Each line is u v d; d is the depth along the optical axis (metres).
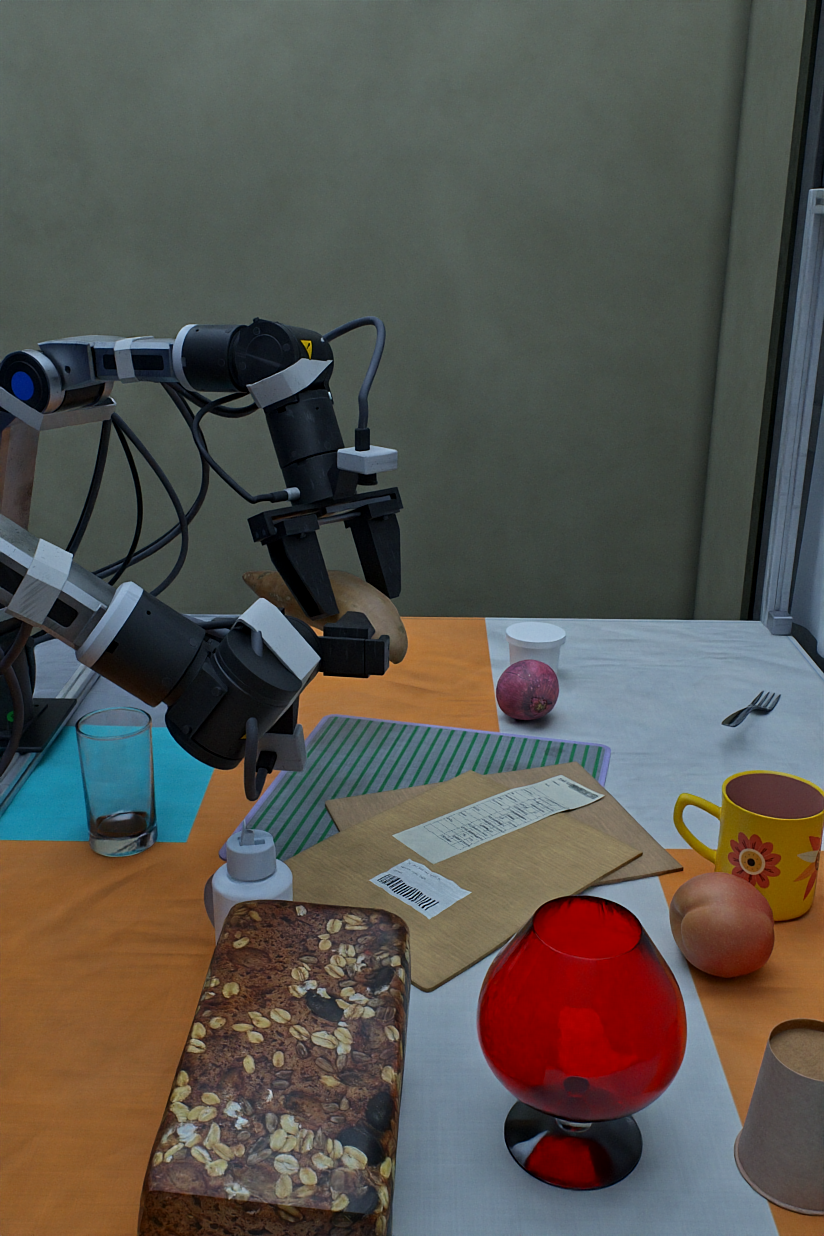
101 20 2.342
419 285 2.512
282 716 0.843
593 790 1.178
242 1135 0.591
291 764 0.855
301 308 2.529
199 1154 0.576
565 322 2.537
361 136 2.412
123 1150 0.735
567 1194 0.705
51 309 2.532
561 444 2.627
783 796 1.016
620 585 2.739
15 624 1.233
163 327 2.544
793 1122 0.686
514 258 2.492
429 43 2.353
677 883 1.030
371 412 2.605
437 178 2.439
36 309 2.532
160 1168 0.569
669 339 2.548
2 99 2.392
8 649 0.814
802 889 0.966
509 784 1.187
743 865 0.966
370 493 1.010
